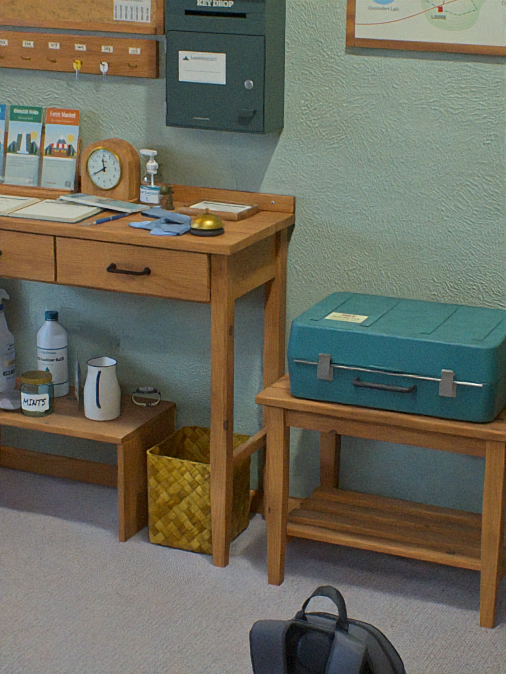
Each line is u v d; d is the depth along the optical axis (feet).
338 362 12.687
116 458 15.490
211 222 13.134
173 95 13.806
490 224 13.391
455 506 14.173
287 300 14.329
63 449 15.713
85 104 14.653
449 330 12.629
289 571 13.747
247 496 14.518
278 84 13.692
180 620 12.848
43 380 14.373
